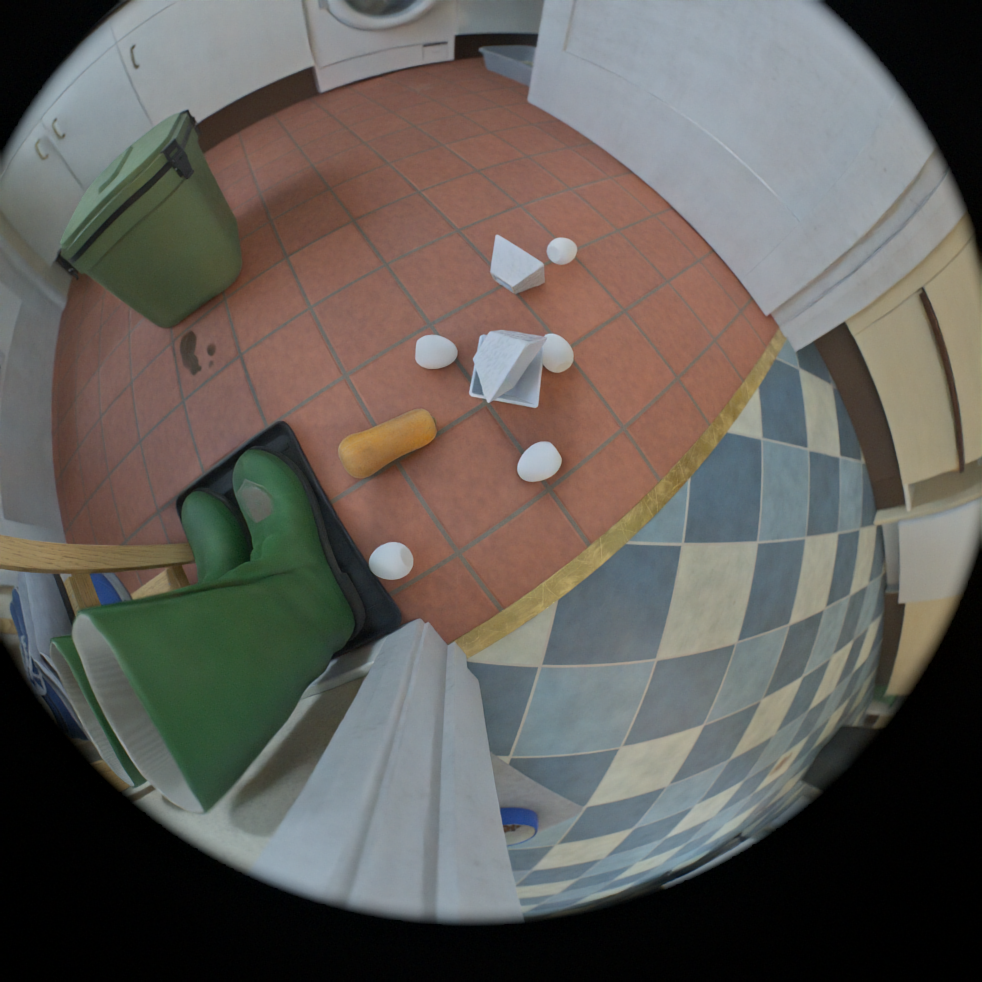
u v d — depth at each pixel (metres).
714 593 0.389
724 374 0.510
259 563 0.245
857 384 0.452
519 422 0.466
